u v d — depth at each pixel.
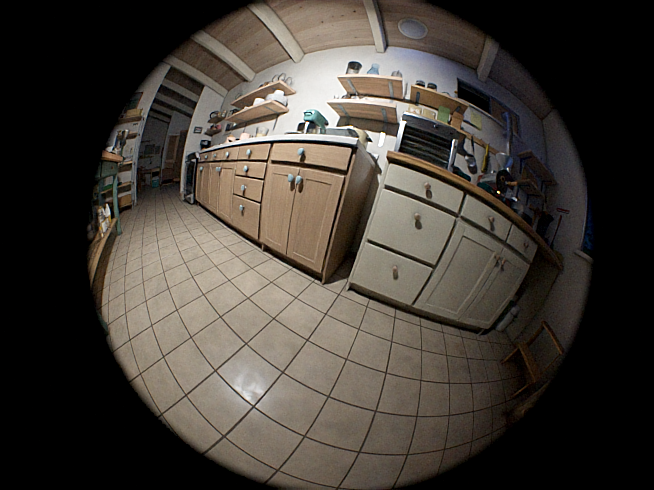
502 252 0.494
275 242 0.998
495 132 0.574
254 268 0.922
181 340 0.269
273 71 1.100
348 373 0.458
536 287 0.442
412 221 0.678
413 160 0.573
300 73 1.033
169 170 2.181
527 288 0.571
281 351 0.482
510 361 0.308
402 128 0.622
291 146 0.749
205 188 1.331
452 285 0.675
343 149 0.657
